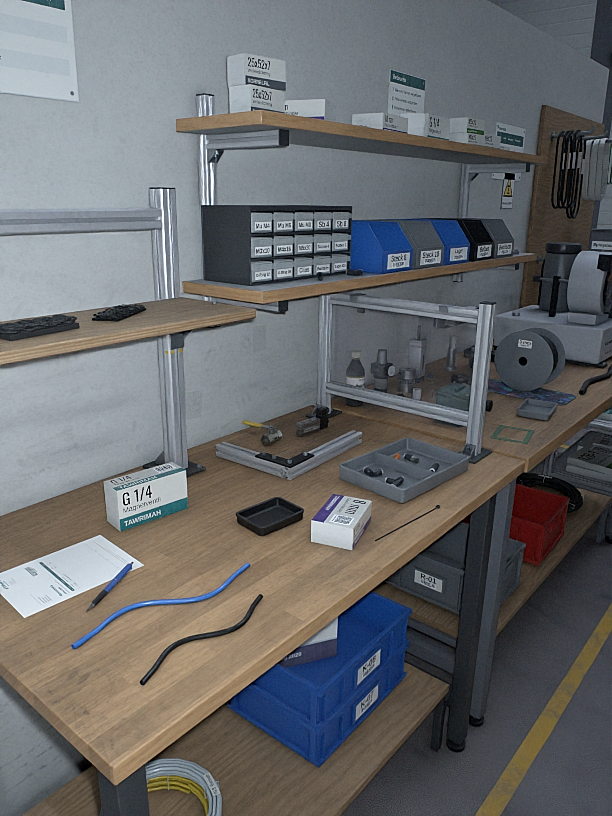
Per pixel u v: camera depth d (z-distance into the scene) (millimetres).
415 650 2008
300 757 1519
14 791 1430
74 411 1349
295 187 1723
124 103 1286
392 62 1933
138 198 1358
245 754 1525
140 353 1448
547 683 2098
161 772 1411
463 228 2018
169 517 1267
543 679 2116
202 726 1605
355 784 1449
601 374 2369
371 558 1131
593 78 3250
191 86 1400
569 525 2635
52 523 1237
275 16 1541
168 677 842
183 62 1371
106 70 1241
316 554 1142
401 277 1701
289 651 932
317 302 1900
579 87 3128
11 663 862
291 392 1895
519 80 2611
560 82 2937
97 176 1275
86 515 1270
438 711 1789
